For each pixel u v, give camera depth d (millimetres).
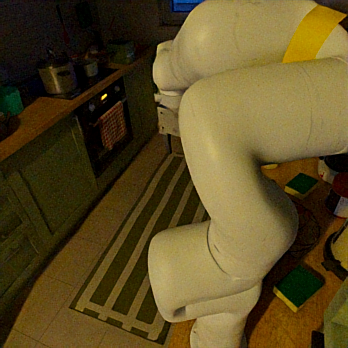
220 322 449
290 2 261
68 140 1754
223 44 260
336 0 1928
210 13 256
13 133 1414
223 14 254
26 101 1734
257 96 193
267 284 704
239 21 255
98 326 1514
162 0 2413
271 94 194
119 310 1573
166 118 684
